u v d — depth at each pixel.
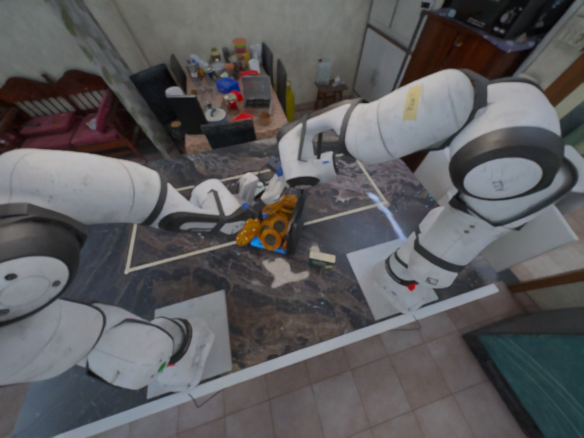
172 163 1.234
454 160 0.273
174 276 0.852
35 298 0.199
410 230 0.942
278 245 0.850
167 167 1.216
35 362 0.262
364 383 1.330
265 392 1.318
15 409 1.308
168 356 0.420
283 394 1.310
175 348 0.556
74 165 0.250
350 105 0.369
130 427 1.246
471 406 1.258
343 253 0.889
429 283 0.472
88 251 0.926
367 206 1.022
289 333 0.728
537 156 0.212
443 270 0.447
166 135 2.602
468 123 0.277
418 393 1.297
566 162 0.264
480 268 0.838
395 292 0.734
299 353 0.697
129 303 0.798
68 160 0.249
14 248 0.184
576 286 1.247
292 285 0.819
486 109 0.266
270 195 0.650
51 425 0.614
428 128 0.281
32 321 0.255
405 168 1.161
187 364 0.613
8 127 2.090
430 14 1.508
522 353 1.059
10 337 0.235
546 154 0.210
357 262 0.852
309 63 2.607
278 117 1.728
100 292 0.824
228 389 1.331
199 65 2.163
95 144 2.152
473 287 0.798
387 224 0.963
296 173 0.504
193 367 0.641
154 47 2.084
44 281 0.201
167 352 0.417
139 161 2.571
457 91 0.251
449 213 0.416
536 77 1.192
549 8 1.070
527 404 1.101
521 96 0.253
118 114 2.172
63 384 0.666
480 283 0.805
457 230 0.404
